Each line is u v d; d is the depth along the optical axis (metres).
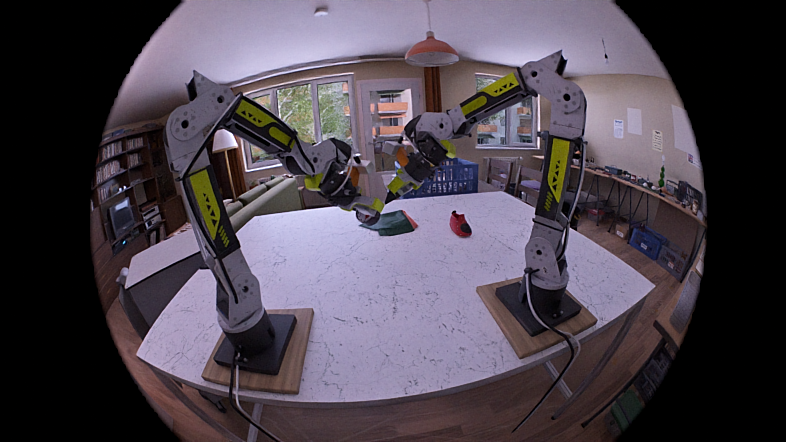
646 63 1.080
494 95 0.340
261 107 0.286
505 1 1.240
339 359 0.362
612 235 2.291
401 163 0.539
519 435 0.678
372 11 1.571
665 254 1.449
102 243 1.147
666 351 0.574
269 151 0.384
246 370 0.300
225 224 0.281
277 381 0.293
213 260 0.311
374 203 0.502
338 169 0.508
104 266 1.096
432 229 0.857
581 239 0.681
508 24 1.694
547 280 0.369
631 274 0.449
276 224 1.010
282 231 0.926
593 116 2.907
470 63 3.255
